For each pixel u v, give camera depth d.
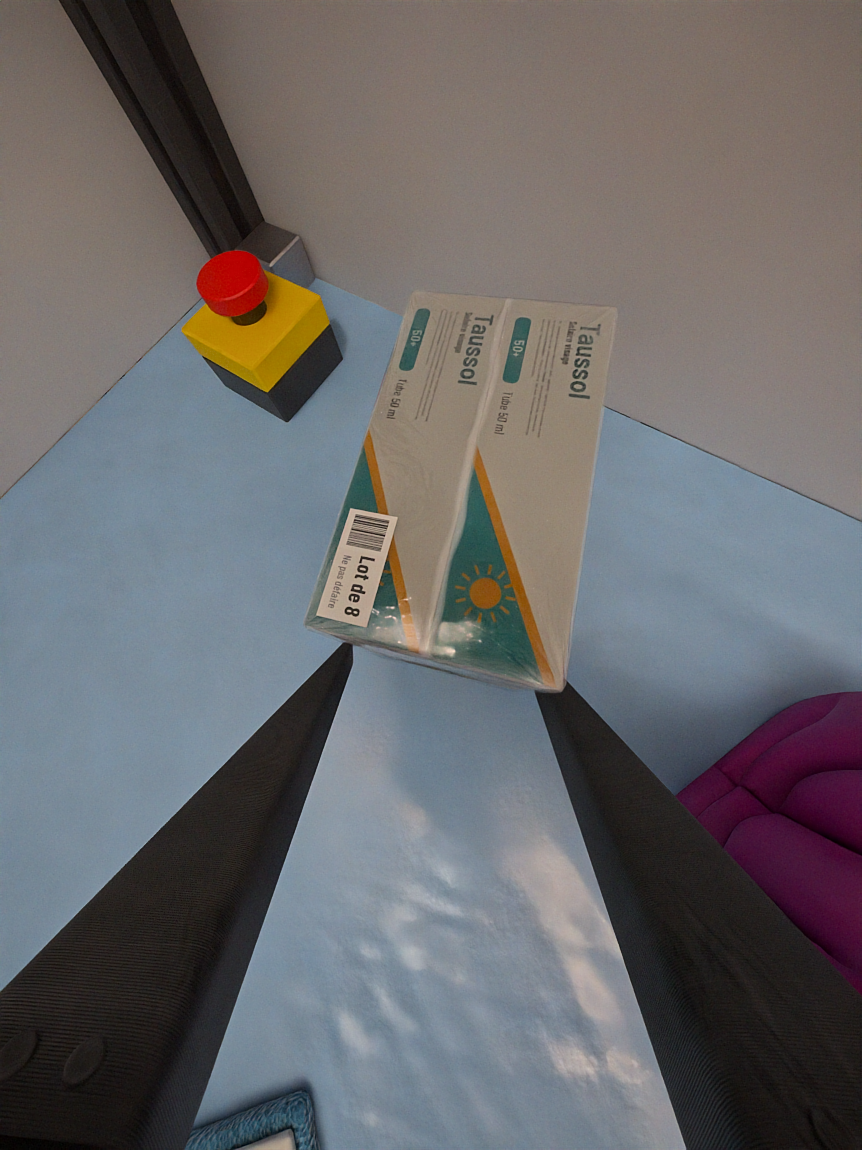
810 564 0.224
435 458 0.136
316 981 0.192
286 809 0.097
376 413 0.145
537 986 0.182
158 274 0.313
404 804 0.210
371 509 0.133
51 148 0.236
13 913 0.216
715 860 0.081
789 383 0.191
